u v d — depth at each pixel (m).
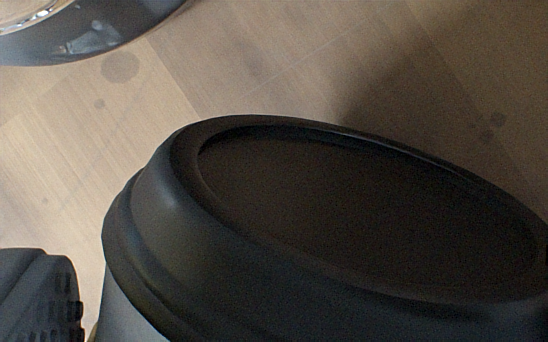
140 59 0.175
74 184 0.184
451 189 0.148
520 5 0.155
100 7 0.160
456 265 0.122
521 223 0.138
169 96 0.175
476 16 0.157
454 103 0.161
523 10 0.155
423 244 0.126
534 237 0.132
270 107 0.170
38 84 0.182
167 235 0.116
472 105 0.160
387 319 0.105
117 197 0.135
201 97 0.173
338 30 0.164
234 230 0.111
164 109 0.175
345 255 0.117
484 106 0.159
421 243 0.126
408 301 0.106
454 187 0.149
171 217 0.116
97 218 0.184
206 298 0.110
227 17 0.169
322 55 0.165
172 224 0.115
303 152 0.146
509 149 0.160
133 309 0.118
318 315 0.106
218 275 0.110
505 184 0.161
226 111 0.172
